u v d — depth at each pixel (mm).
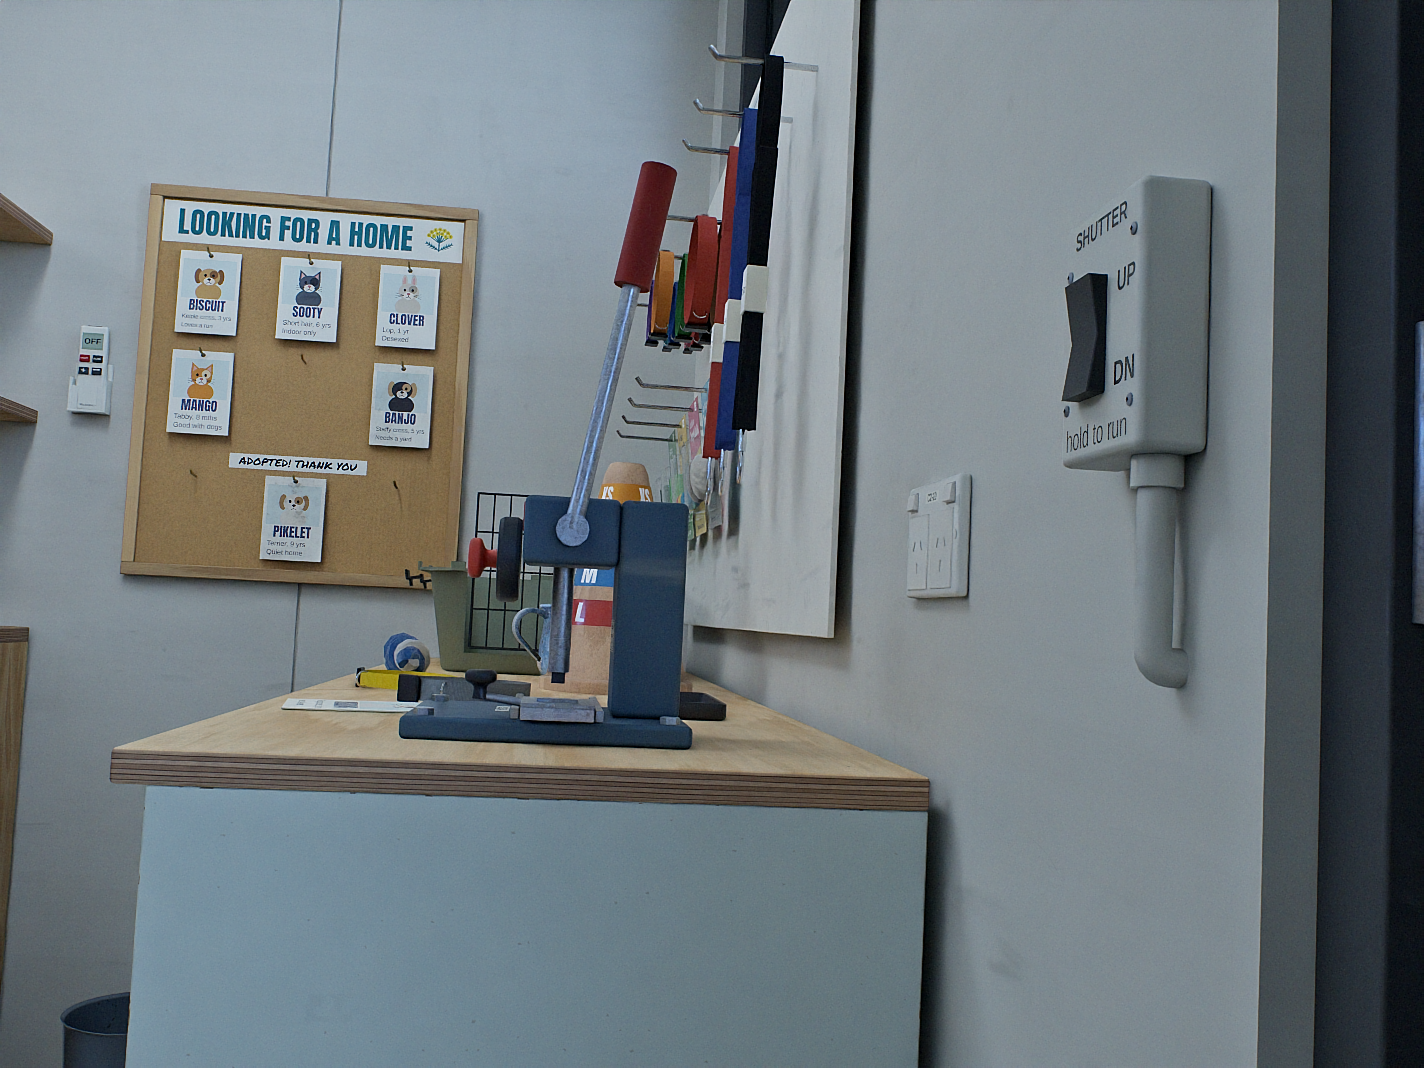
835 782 813
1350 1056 441
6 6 2377
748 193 1433
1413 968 427
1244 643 486
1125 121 618
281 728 928
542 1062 784
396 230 2422
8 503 2326
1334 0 485
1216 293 522
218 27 2419
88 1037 2057
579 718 899
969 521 815
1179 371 521
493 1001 783
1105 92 643
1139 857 561
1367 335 455
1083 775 624
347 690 1363
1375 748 437
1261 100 495
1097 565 622
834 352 1158
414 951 779
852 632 1117
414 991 778
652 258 967
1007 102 790
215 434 2348
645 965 794
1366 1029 433
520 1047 783
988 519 782
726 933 801
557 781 793
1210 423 521
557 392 2450
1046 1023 651
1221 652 502
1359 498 454
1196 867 512
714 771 805
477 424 2430
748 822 807
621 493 1578
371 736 904
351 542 2379
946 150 915
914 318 975
